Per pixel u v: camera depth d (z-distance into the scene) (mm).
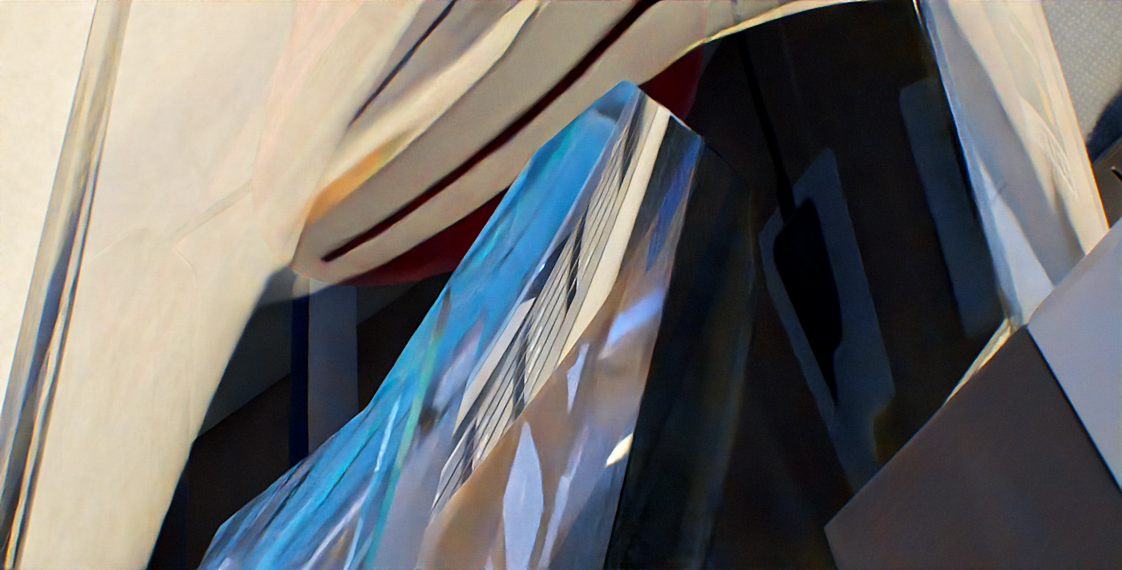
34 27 429
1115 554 60
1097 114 406
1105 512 61
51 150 439
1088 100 405
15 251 449
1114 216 393
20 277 452
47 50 431
